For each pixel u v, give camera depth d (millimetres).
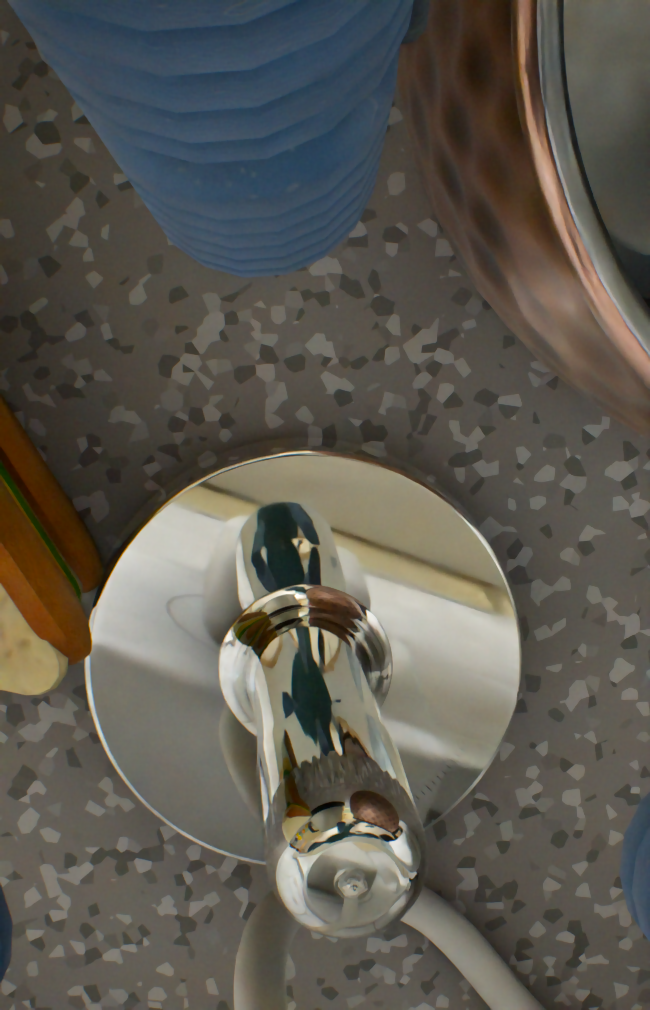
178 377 226
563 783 250
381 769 178
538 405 235
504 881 253
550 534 240
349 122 81
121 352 223
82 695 235
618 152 223
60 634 187
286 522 224
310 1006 253
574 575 242
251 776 233
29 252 218
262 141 67
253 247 100
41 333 221
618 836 254
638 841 118
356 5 53
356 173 90
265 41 51
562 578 242
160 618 225
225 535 223
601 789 251
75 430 225
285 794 174
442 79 151
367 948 252
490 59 139
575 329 150
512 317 167
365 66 64
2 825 238
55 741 236
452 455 235
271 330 226
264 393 228
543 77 126
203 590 225
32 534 192
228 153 68
